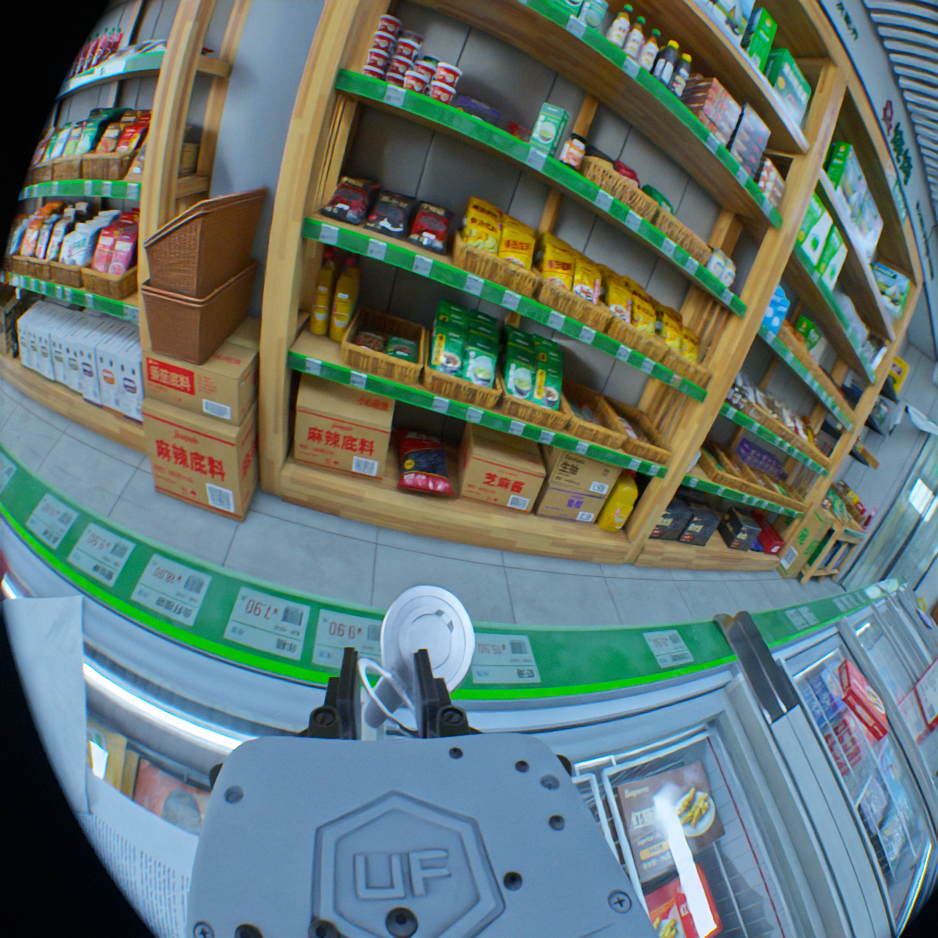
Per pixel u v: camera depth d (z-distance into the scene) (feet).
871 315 6.360
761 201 3.968
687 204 5.308
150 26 1.549
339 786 0.203
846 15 2.425
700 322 6.011
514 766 0.267
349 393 4.243
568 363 6.258
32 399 1.825
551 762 0.279
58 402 2.216
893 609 3.802
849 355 6.840
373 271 4.764
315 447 4.268
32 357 1.670
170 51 1.436
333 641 0.968
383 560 4.458
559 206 4.848
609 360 6.420
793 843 0.921
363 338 4.369
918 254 5.069
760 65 3.046
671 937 0.901
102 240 2.159
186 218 2.116
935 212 4.587
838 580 11.041
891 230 5.301
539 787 0.248
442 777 0.241
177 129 2.012
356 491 4.506
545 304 4.171
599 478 5.818
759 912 0.904
